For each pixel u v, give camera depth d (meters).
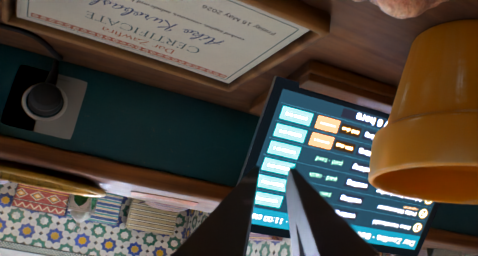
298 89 0.434
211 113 0.574
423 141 0.278
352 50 0.394
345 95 0.432
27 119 0.476
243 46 0.386
